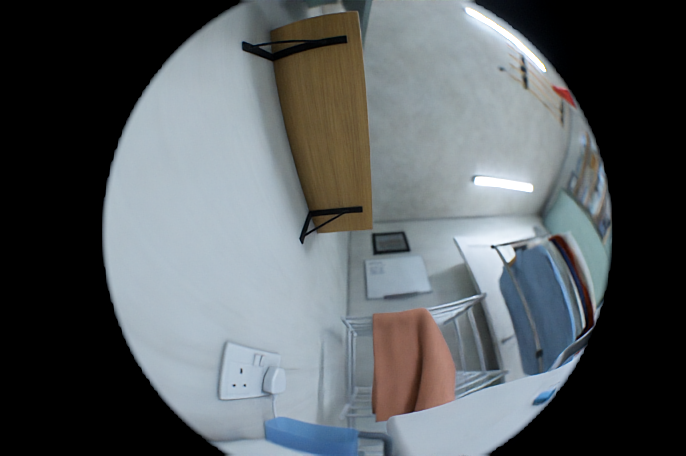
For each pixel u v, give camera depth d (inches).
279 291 10.90
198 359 2.42
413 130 44.27
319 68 8.26
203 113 3.25
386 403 11.24
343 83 9.56
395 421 4.61
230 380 3.26
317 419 9.17
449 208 68.42
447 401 8.54
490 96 28.10
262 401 4.49
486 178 53.59
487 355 25.73
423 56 24.10
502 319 26.66
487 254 45.54
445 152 48.94
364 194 18.32
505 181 52.93
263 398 4.73
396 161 53.17
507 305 21.47
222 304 5.08
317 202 18.96
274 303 9.85
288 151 13.52
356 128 12.83
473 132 41.00
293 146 13.71
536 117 23.66
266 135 9.31
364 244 65.36
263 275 9.15
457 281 47.43
